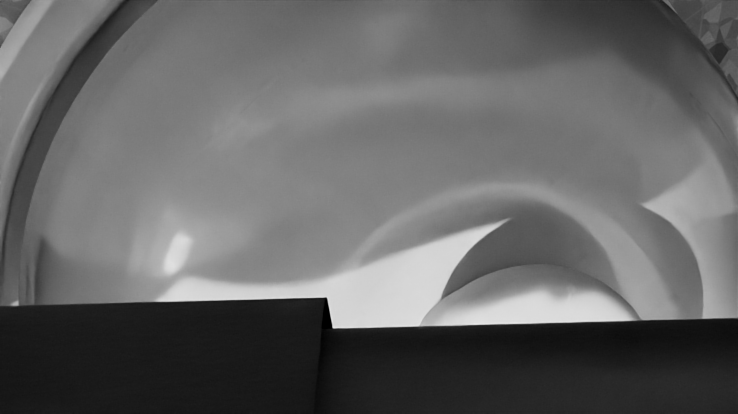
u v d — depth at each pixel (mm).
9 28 182
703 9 207
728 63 210
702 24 207
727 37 209
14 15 182
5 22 182
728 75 210
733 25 208
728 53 209
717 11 207
